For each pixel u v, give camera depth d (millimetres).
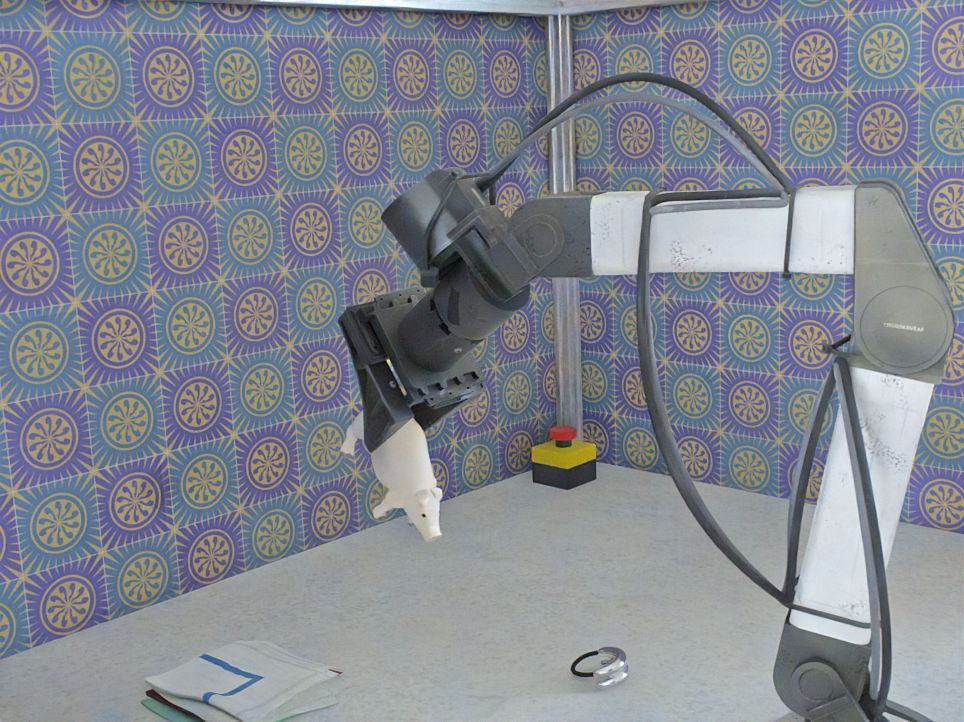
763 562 1463
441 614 1350
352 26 1539
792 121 1591
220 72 1406
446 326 951
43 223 1269
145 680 1156
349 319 988
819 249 827
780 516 1623
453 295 925
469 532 1612
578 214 873
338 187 1550
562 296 1865
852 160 1544
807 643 879
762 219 840
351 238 1574
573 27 1802
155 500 1401
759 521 1607
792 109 1588
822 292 1603
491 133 1743
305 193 1512
